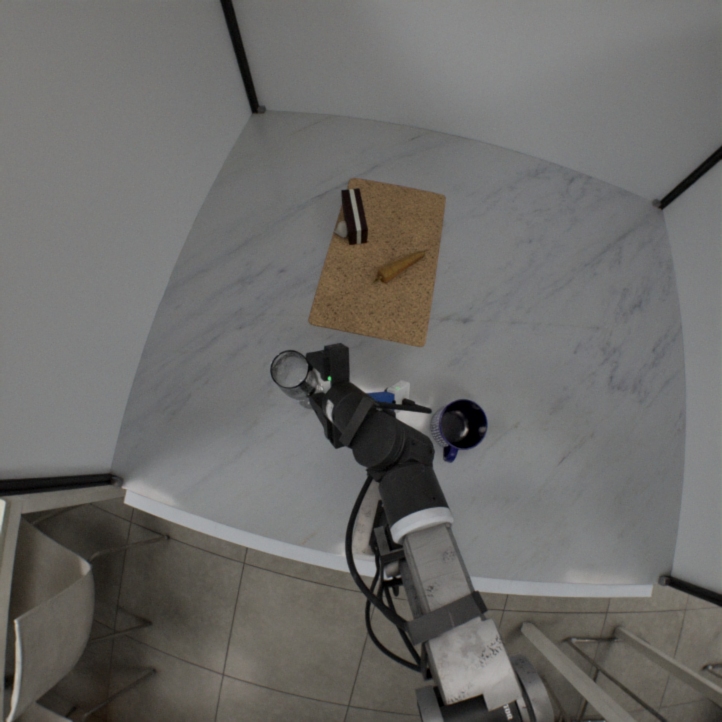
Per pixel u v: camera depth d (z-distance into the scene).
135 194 0.527
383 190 0.764
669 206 0.755
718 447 0.529
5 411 0.354
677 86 0.471
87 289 0.477
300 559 0.583
